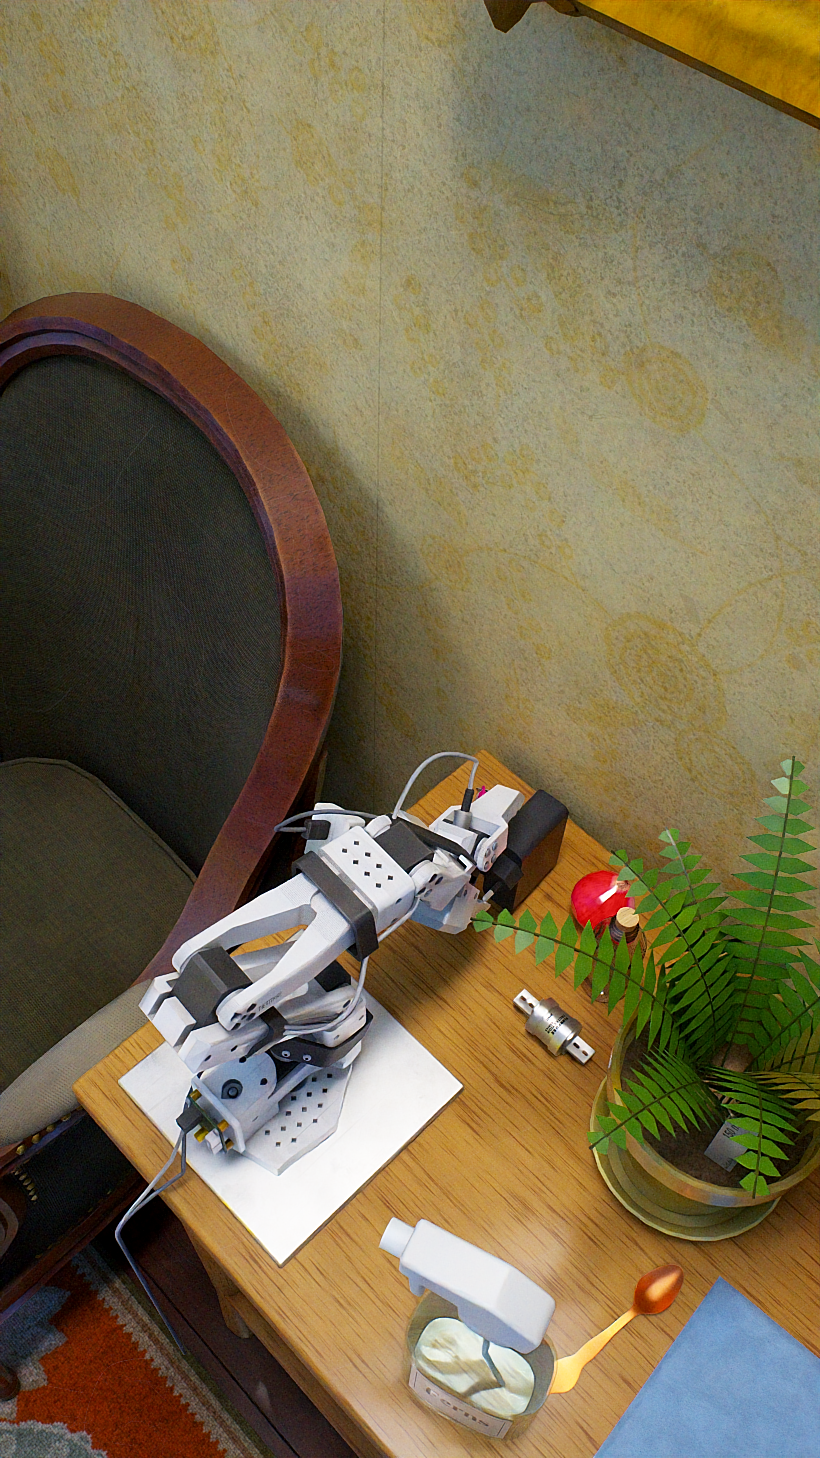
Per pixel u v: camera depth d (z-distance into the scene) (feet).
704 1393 2.596
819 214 1.932
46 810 4.638
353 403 3.141
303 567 3.202
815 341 2.067
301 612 3.216
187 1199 2.791
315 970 2.338
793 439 2.214
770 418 2.224
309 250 2.914
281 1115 2.826
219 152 2.949
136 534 3.807
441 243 2.579
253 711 3.627
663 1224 2.740
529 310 2.506
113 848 4.576
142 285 3.569
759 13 1.648
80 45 3.111
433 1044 3.017
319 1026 2.367
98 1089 2.926
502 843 2.769
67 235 3.722
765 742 2.738
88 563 4.061
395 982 3.105
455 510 3.086
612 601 2.844
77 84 3.221
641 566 2.703
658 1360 2.636
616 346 2.392
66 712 4.689
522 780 3.468
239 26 2.647
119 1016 3.392
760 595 2.493
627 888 3.103
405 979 3.111
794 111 1.655
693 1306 2.699
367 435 3.177
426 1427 2.550
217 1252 2.731
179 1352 4.876
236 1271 2.709
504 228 2.428
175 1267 5.067
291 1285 2.696
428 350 2.808
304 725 3.335
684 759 2.989
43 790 4.707
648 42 1.756
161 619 3.934
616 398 2.470
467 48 2.242
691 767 2.987
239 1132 2.632
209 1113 2.719
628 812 3.301
